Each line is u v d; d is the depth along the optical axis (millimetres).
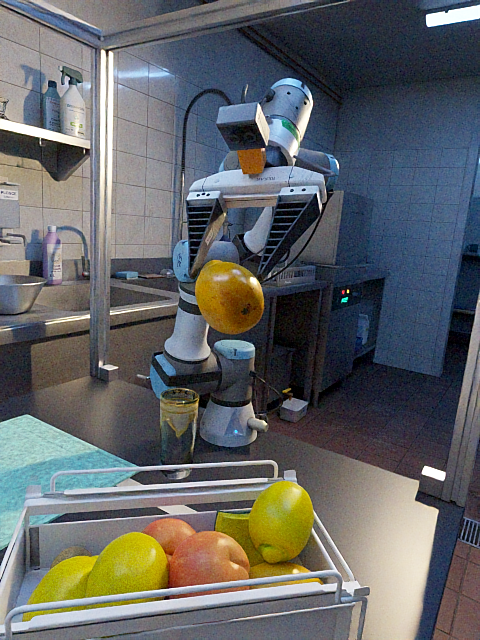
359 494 800
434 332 4063
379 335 4343
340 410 3141
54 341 1321
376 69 3665
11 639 349
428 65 3502
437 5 2606
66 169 1925
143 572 411
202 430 965
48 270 1906
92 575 413
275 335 3225
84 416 1030
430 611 558
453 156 3792
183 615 385
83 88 2001
